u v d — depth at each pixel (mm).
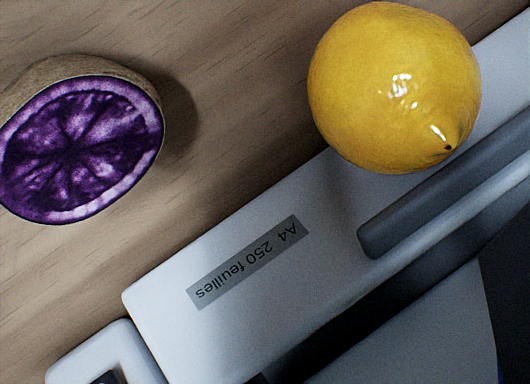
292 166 375
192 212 361
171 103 324
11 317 345
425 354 307
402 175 334
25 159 263
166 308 331
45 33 283
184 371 312
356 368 313
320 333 385
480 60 357
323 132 313
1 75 283
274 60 336
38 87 253
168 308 331
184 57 315
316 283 316
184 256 344
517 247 75
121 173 284
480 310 311
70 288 352
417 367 305
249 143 355
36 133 260
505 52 355
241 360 307
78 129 266
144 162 286
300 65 344
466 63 297
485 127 335
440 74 289
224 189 362
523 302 73
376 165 307
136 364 345
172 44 309
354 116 295
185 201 355
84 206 284
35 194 272
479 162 310
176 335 322
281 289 320
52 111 258
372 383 307
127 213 344
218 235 345
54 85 253
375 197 331
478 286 317
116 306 371
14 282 336
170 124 329
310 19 333
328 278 316
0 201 267
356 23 302
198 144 341
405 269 389
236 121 344
